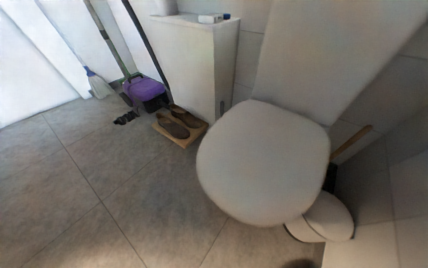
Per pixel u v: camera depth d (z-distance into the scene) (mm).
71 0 1030
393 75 461
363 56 358
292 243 604
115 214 679
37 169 844
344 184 644
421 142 406
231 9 636
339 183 686
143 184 781
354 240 441
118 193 747
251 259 568
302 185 329
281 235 623
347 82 409
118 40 1361
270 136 431
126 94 1183
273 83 548
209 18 523
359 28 334
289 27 413
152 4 897
